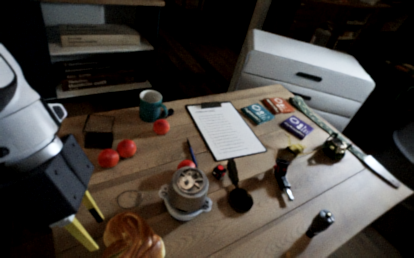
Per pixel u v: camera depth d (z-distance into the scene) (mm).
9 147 289
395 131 1760
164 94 2460
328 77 1544
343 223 771
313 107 1686
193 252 611
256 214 731
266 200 776
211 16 4329
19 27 1517
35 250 1231
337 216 786
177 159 822
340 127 1760
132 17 2316
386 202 879
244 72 1596
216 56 3382
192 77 2827
